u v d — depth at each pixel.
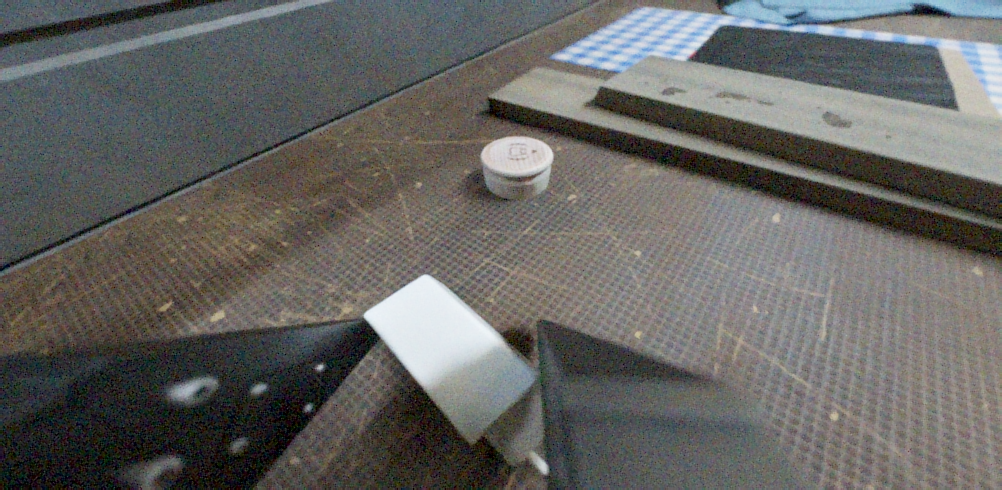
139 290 0.156
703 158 0.187
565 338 0.070
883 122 0.162
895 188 0.154
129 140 0.173
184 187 0.213
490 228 0.174
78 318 0.147
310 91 0.232
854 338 0.125
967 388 0.112
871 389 0.113
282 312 0.144
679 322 0.133
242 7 0.175
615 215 0.176
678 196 0.185
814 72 0.277
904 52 0.296
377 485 0.101
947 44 0.313
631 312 0.137
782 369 0.119
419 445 0.107
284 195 0.201
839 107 0.173
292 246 0.171
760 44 0.324
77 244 0.179
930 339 0.124
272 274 0.159
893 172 0.148
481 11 0.309
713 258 0.154
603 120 0.210
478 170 0.210
